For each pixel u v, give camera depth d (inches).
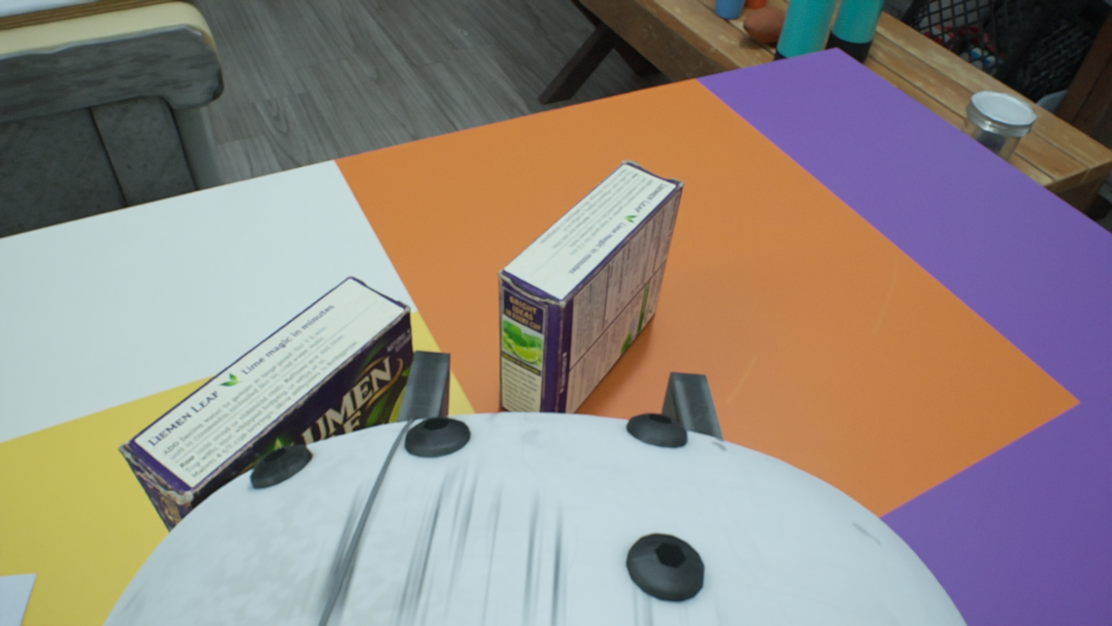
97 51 16.40
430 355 3.57
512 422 2.41
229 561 2.03
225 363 12.57
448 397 3.65
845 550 2.20
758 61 54.33
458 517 1.99
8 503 10.56
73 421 11.57
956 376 13.56
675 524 2.04
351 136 77.23
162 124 18.25
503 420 2.43
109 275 13.76
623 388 12.83
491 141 17.55
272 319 13.32
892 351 13.88
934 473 12.09
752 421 12.55
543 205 16.06
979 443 12.56
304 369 8.99
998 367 13.79
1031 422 12.95
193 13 17.58
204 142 19.95
